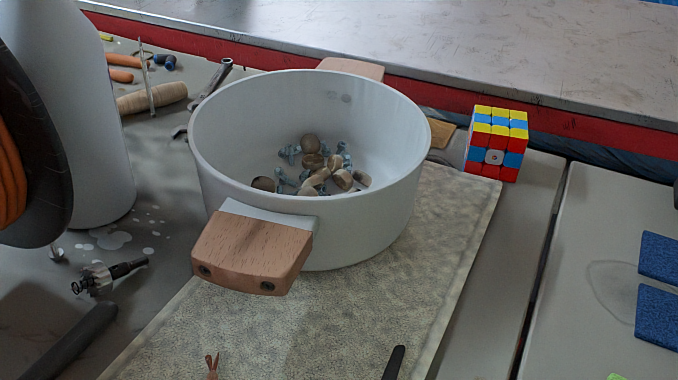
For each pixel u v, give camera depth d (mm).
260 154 591
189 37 829
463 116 1761
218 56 830
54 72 413
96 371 397
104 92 454
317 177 521
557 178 603
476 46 787
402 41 789
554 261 503
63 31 411
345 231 435
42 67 408
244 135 573
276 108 580
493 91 705
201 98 695
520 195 577
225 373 394
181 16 825
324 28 813
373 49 764
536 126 714
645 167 1612
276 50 790
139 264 468
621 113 664
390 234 474
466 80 710
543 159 630
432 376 405
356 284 465
